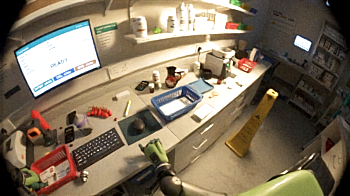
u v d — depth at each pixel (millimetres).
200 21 816
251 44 2245
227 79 1058
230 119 1404
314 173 113
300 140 1531
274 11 1882
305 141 1501
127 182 1161
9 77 298
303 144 1462
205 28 895
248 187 1116
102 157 486
